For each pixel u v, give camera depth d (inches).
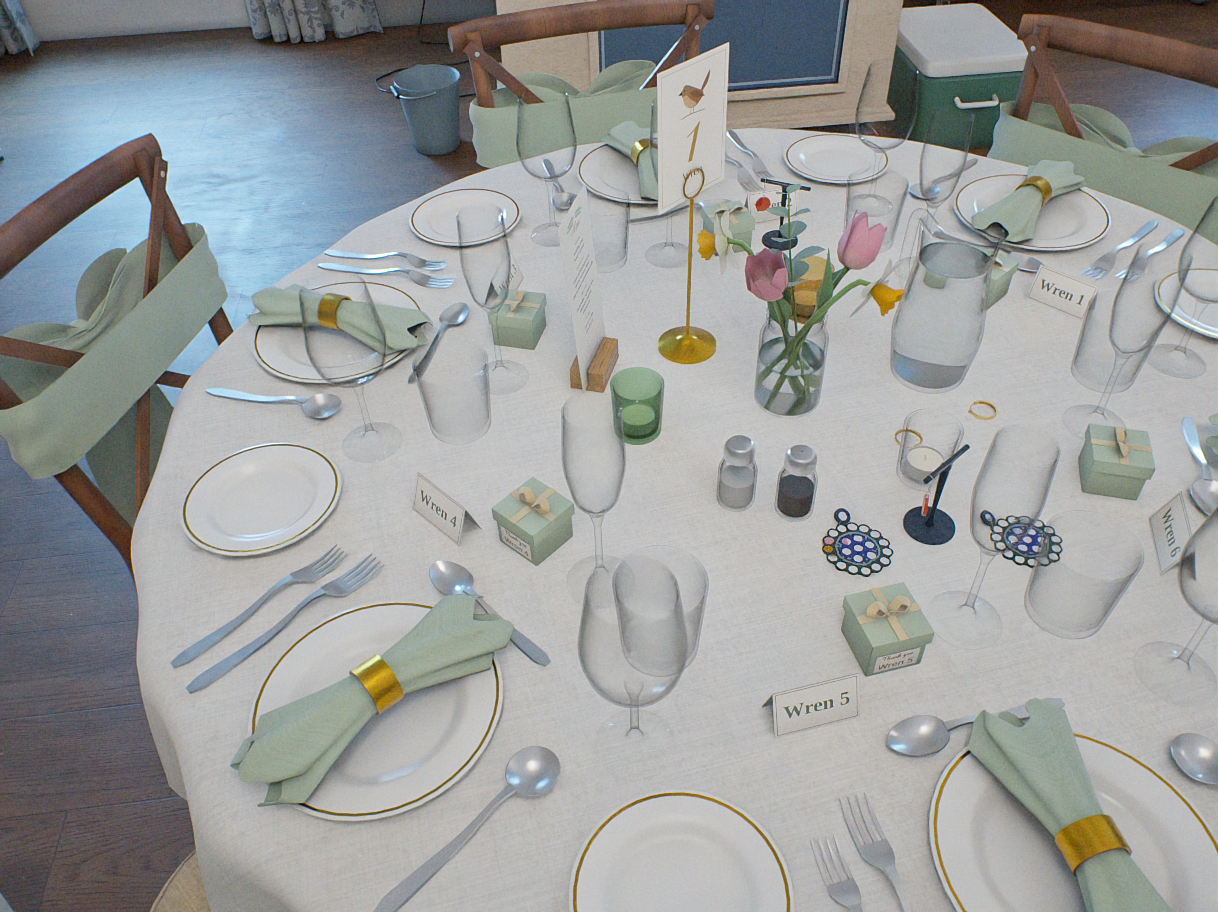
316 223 115.27
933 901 27.69
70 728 66.64
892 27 110.97
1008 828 28.98
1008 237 50.97
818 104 116.15
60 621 73.33
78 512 81.61
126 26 160.71
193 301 55.62
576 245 40.80
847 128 129.81
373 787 30.05
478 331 48.13
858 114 117.16
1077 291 47.27
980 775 29.80
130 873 59.23
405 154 127.63
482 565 37.14
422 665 31.82
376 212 116.80
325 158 127.39
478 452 41.72
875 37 111.51
